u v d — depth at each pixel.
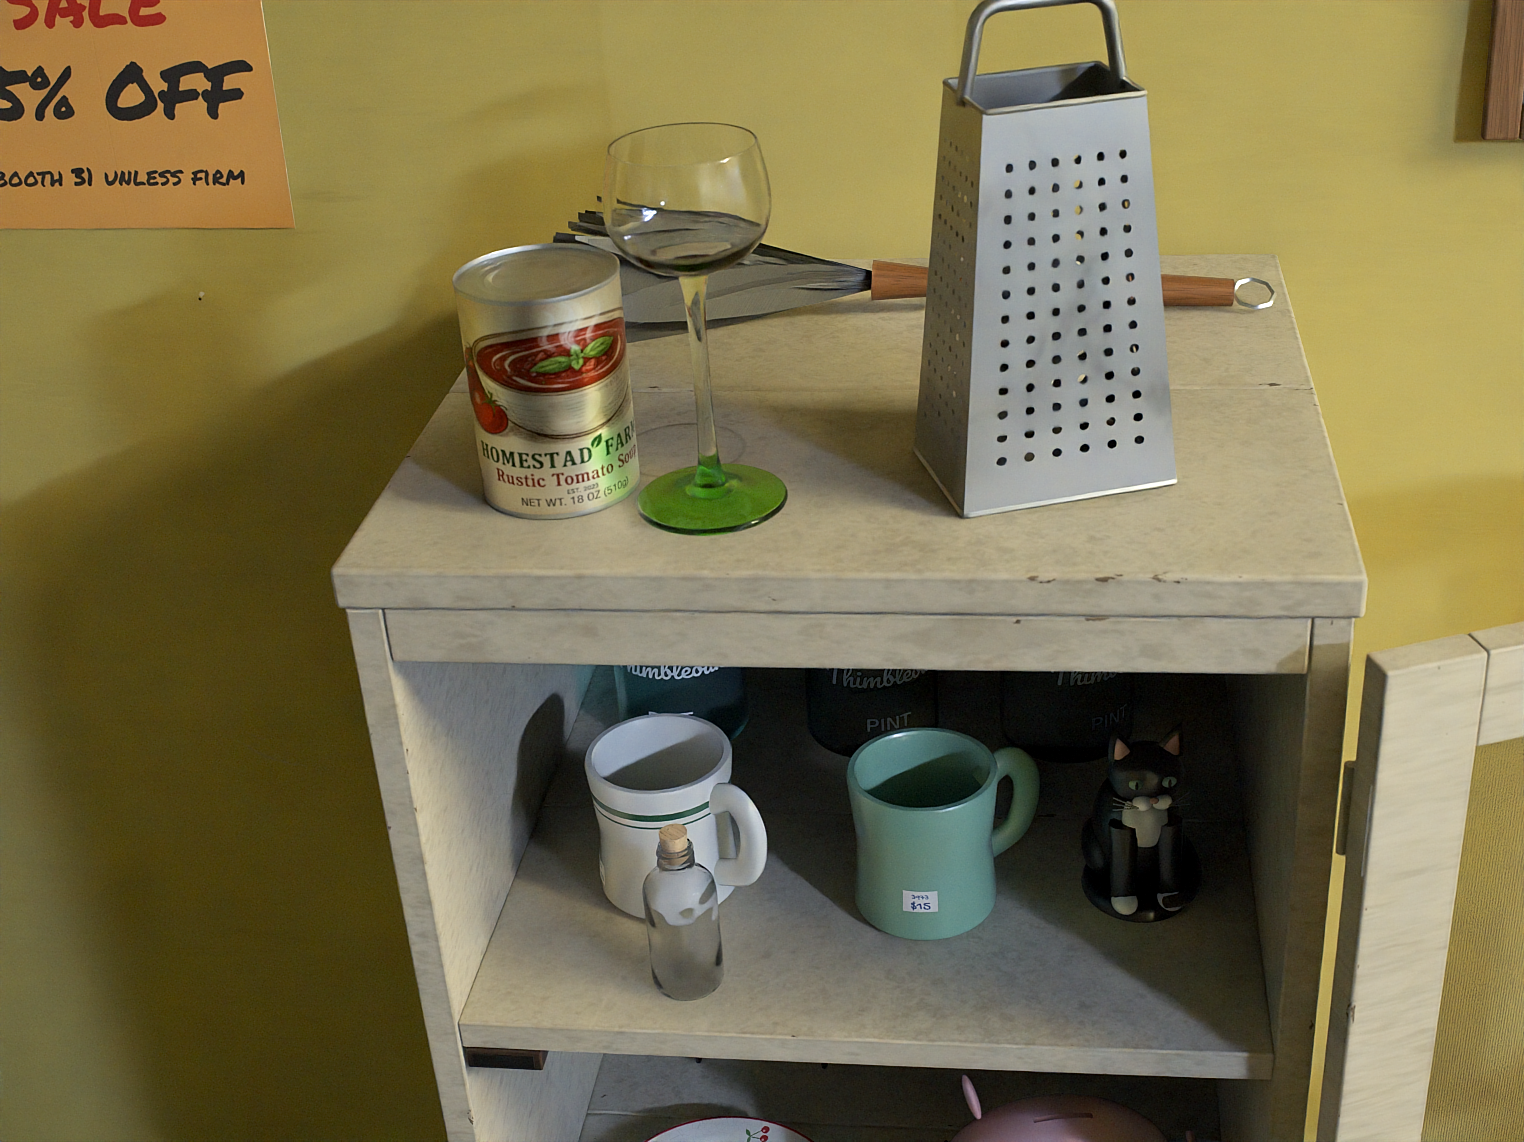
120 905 1.640
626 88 1.248
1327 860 0.944
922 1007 1.057
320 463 1.409
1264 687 1.081
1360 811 0.887
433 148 1.284
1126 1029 1.032
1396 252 1.233
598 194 1.285
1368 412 1.287
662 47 1.233
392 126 1.281
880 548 0.921
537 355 0.927
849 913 1.132
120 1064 1.731
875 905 1.106
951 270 0.926
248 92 1.281
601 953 1.114
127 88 1.291
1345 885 0.916
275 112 1.285
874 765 1.123
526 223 1.301
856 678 1.233
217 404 1.397
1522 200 1.207
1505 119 1.167
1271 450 0.986
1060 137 0.875
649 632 0.933
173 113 1.295
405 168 1.294
